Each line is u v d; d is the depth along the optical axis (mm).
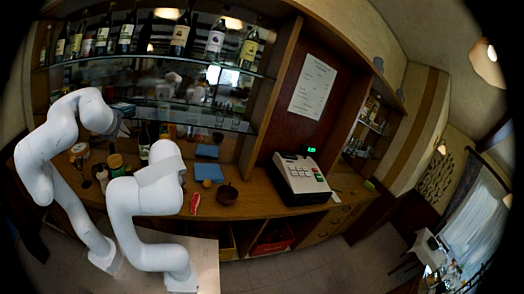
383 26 695
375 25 691
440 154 1394
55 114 100
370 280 1104
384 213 1314
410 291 347
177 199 247
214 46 524
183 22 419
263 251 1195
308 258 1404
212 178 831
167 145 272
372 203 1498
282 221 1460
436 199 1365
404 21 464
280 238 1439
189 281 362
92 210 440
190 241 569
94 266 234
